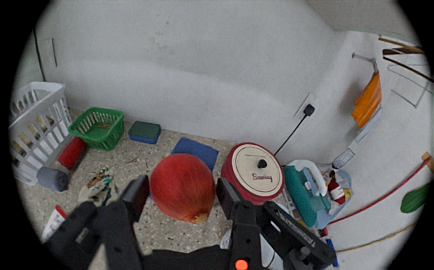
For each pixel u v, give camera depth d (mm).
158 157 268
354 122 443
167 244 125
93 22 88
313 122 398
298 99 317
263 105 327
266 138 434
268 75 263
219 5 146
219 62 235
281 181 254
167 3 127
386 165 275
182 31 177
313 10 130
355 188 502
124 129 283
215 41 201
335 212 275
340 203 276
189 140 352
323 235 554
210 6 146
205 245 146
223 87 280
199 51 213
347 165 655
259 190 218
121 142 247
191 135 377
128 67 203
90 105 238
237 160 269
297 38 191
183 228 162
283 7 142
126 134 274
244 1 140
